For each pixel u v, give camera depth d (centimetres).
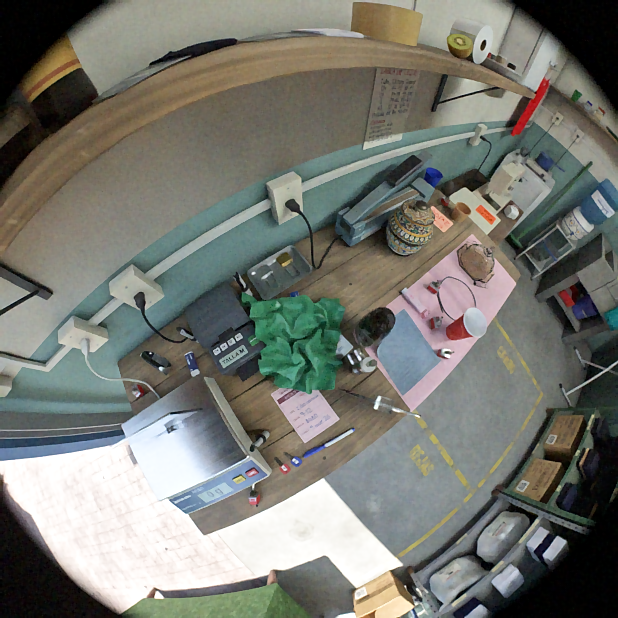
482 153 94.2
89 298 32.6
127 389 50.1
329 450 45.4
